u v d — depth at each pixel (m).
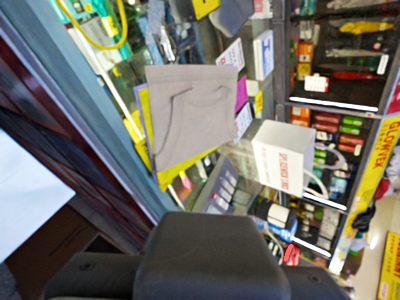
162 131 0.337
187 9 0.288
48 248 0.854
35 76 0.228
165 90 0.325
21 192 0.327
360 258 3.394
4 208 0.315
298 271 0.085
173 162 0.367
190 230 0.063
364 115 1.607
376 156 1.820
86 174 0.477
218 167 0.499
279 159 0.627
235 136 0.511
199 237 0.060
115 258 0.083
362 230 2.602
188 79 0.358
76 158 0.410
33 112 0.345
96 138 0.275
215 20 0.359
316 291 0.075
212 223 0.069
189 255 0.051
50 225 0.931
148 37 0.288
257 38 0.507
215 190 0.488
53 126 0.334
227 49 0.431
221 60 0.424
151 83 0.303
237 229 0.066
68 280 0.070
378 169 1.939
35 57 0.208
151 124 0.322
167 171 0.367
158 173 0.350
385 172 2.014
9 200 0.318
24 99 0.319
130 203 0.425
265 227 0.950
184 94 0.346
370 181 2.046
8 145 0.302
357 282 5.690
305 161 0.725
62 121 0.289
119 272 0.076
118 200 0.476
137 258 0.084
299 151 0.569
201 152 0.426
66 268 0.076
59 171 0.794
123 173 0.320
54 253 0.831
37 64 0.213
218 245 0.057
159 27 0.297
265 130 0.650
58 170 0.789
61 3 0.204
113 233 1.541
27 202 0.336
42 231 0.919
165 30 0.306
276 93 1.870
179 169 0.390
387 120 1.572
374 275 5.713
